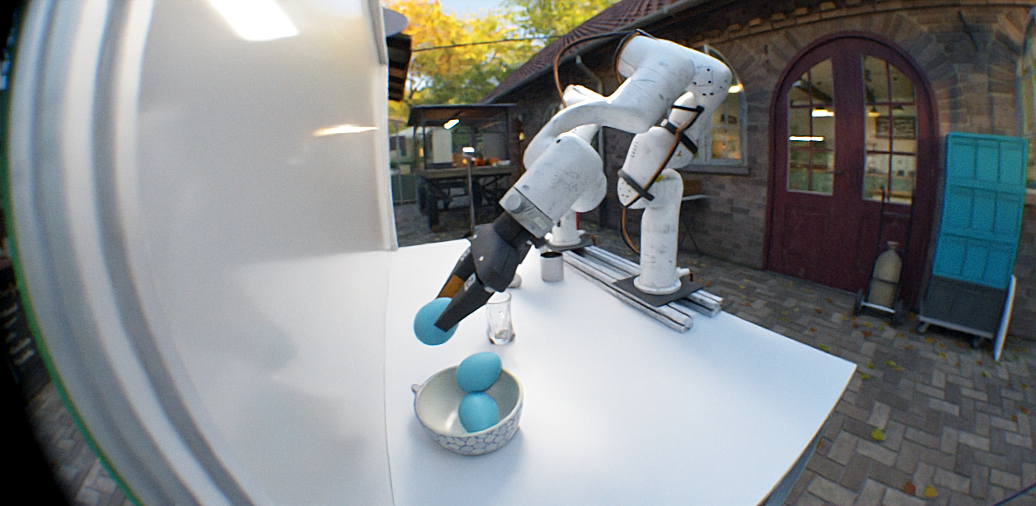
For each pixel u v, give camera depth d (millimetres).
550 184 380
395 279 972
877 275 1763
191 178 75
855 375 1229
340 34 372
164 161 56
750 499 250
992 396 574
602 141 4892
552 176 381
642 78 476
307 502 92
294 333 170
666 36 3535
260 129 148
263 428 89
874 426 859
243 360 95
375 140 978
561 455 355
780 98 2597
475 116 6469
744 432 361
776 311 2094
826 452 838
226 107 103
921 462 553
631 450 360
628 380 515
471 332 678
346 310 342
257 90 139
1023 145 681
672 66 475
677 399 455
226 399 70
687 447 354
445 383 436
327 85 327
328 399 196
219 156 99
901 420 814
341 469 161
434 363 551
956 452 477
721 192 3273
